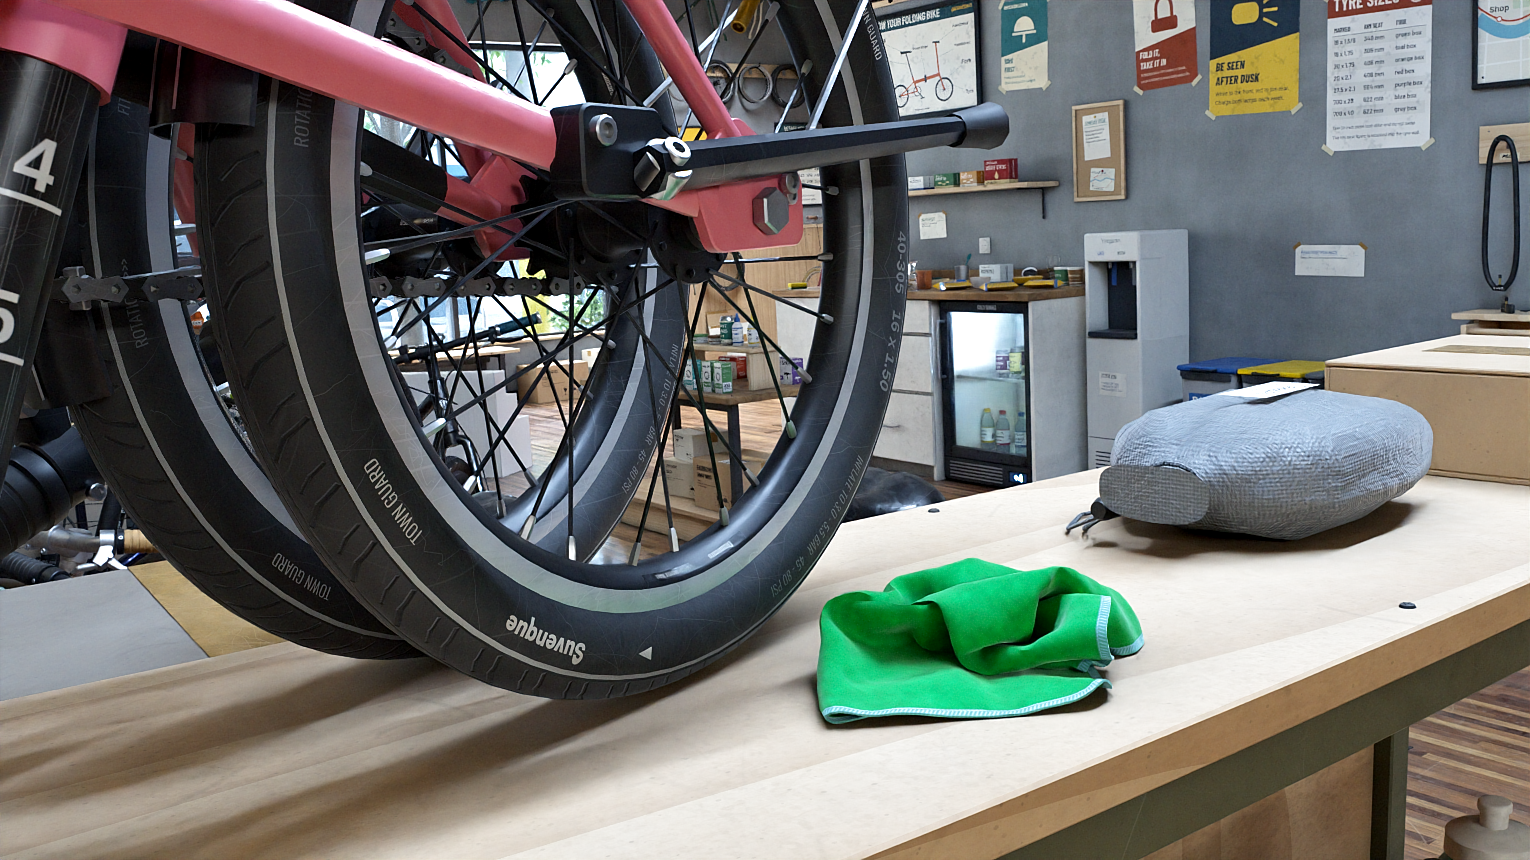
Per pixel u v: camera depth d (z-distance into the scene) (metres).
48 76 0.334
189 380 0.484
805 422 0.633
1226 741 0.504
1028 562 0.728
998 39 6.507
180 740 0.521
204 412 0.490
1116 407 5.730
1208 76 5.579
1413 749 2.986
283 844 0.425
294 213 0.391
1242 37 5.421
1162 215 5.863
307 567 0.526
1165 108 5.775
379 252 0.434
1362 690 0.558
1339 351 5.258
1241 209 5.536
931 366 6.334
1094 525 0.806
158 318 0.469
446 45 0.517
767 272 11.861
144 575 0.834
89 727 0.540
